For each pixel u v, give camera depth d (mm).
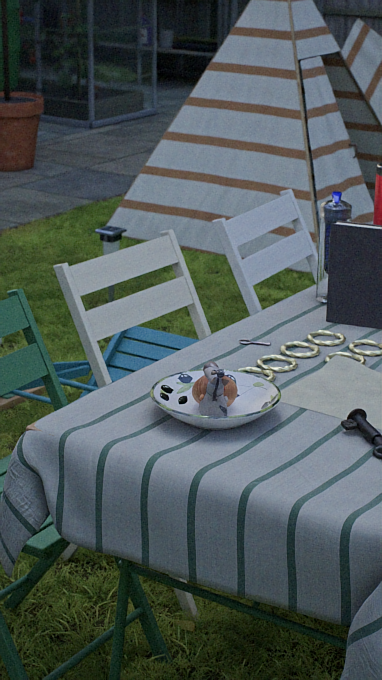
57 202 7014
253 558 2061
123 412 2351
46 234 6339
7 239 6237
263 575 2059
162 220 6229
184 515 2112
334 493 2056
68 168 7808
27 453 2272
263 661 2954
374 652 1933
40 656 2973
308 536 1993
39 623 3083
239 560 2079
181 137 6232
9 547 2327
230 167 6084
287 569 2033
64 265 3089
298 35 6035
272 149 5983
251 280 3543
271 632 3072
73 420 2310
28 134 7654
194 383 2334
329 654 2983
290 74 5980
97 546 2218
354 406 2391
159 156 6276
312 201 5826
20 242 6212
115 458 2182
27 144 7679
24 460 2273
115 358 4402
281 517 2018
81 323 3095
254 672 2888
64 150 8297
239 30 6155
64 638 3020
